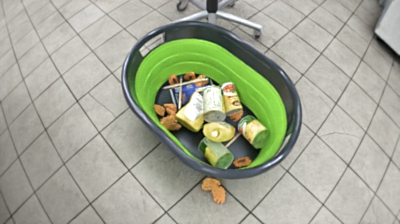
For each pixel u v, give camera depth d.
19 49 1.177
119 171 0.848
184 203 0.796
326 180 0.811
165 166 0.857
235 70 0.855
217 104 0.788
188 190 0.817
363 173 0.810
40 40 1.193
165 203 0.796
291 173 0.832
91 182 0.826
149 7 1.254
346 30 1.188
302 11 1.244
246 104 0.920
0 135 0.910
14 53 1.166
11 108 0.980
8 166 0.839
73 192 0.805
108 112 0.959
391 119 0.917
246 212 0.776
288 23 1.188
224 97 0.867
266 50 1.094
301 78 1.022
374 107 0.950
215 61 0.901
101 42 1.142
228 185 0.822
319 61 1.069
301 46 1.111
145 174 0.843
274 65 0.724
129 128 0.926
